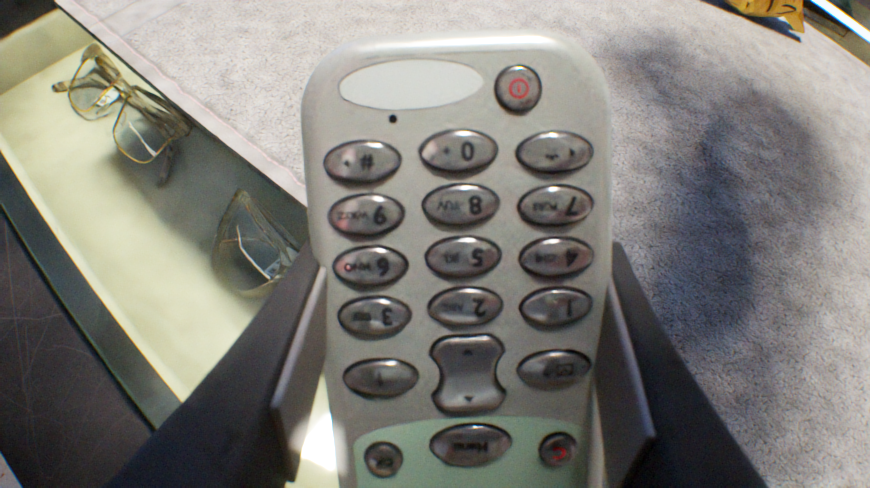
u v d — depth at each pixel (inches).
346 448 3.75
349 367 3.63
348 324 3.53
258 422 2.50
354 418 3.70
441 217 3.39
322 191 3.40
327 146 3.35
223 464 2.26
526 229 3.45
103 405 6.53
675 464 2.41
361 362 3.61
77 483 5.97
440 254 3.44
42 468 5.97
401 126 3.32
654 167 9.84
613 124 10.27
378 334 3.58
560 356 3.56
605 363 3.40
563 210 3.37
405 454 3.75
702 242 9.08
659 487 2.44
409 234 3.45
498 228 3.44
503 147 3.35
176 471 2.20
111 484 2.11
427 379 3.64
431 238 3.46
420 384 3.65
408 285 3.52
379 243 3.46
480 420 3.70
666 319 8.20
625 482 2.83
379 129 3.33
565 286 3.54
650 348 3.02
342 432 3.73
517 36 3.24
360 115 3.31
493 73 3.26
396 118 3.38
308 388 3.18
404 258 3.47
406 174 3.38
